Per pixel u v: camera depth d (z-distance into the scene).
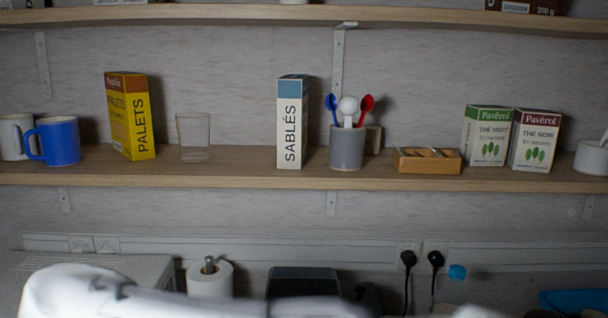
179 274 1.127
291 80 0.748
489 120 0.813
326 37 0.917
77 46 0.928
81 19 0.667
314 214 1.062
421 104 0.964
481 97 0.957
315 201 1.050
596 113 0.963
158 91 0.961
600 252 1.036
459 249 1.035
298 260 1.052
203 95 0.963
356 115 0.974
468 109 0.851
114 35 0.920
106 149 0.937
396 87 0.952
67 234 1.040
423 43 0.918
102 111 0.979
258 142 0.999
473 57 0.927
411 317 1.152
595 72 0.930
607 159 0.779
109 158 0.864
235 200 1.051
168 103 0.970
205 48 0.928
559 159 0.910
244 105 0.970
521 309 1.154
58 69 0.946
